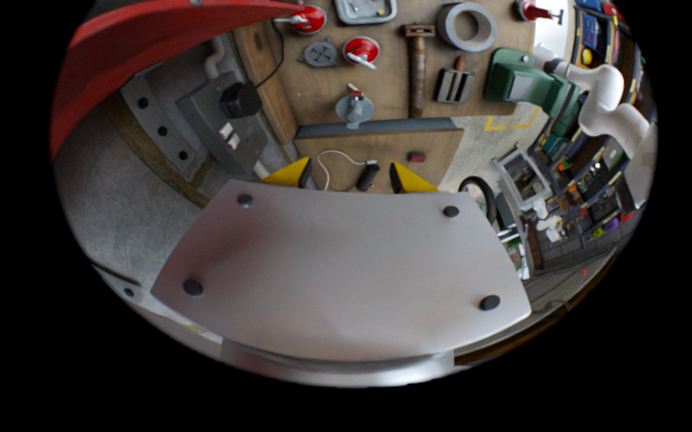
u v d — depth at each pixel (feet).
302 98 1.333
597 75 0.481
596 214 1.770
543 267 3.229
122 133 0.240
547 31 1.020
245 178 0.870
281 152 1.342
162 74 0.378
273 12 0.246
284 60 1.106
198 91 0.470
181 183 0.461
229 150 0.631
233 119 0.667
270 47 1.030
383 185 2.029
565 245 2.718
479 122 4.962
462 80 1.131
